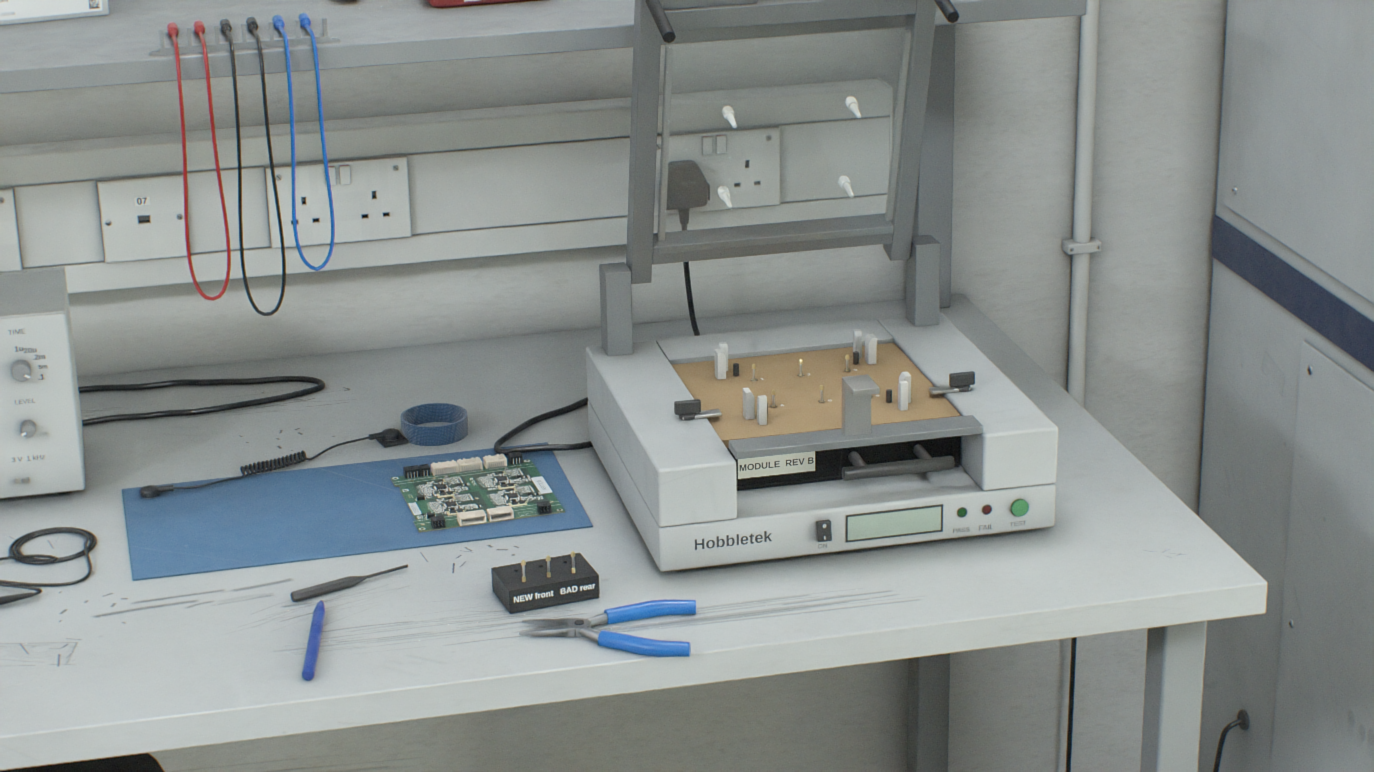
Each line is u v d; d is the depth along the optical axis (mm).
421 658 2081
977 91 2844
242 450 2509
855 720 3089
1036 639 2152
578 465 2458
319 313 2760
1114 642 3135
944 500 2246
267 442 2528
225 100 2657
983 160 2875
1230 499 2980
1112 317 2980
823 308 2873
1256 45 2783
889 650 2123
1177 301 2992
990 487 2252
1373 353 2591
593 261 2810
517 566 2192
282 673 2061
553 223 2734
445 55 2309
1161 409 3037
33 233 2609
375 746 2954
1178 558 2234
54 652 2103
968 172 2875
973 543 2272
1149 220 2948
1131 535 2281
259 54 2265
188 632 2134
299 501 2383
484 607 2169
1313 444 2743
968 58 2828
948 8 2259
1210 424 3015
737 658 2093
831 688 3066
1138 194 2933
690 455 2202
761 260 2855
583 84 2739
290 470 2454
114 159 2602
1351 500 2668
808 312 2861
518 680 2054
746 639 2103
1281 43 2723
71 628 2144
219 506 2376
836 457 2275
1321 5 2624
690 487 2186
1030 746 3160
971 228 2900
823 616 2140
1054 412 2563
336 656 2088
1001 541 2275
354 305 2765
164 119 2649
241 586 2216
